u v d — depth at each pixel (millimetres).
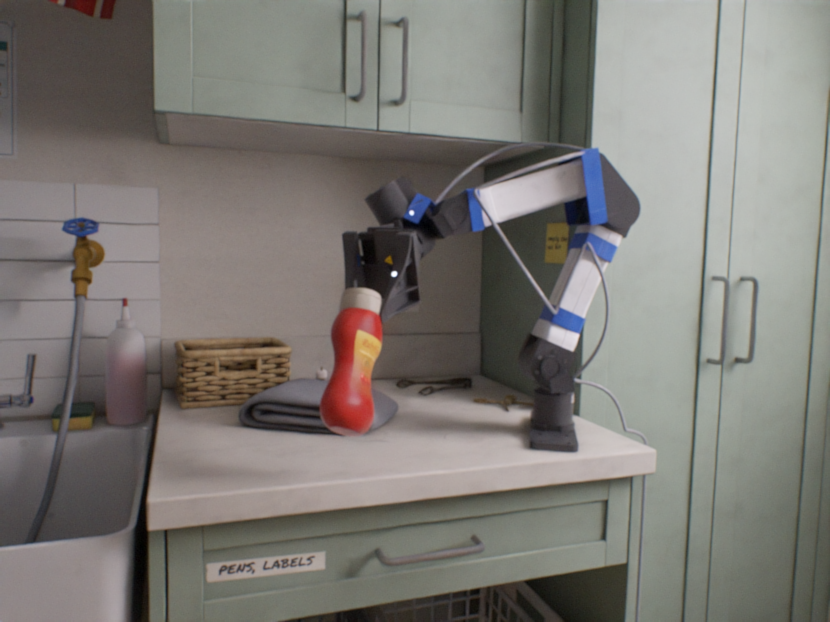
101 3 1018
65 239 1245
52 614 743
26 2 1196
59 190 1235
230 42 1018
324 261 1425
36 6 1202
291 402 1028
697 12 1190
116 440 1192
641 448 979
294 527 827
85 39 1233
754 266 1289
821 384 1373
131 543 781
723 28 1206
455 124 1150
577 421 1131
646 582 1267
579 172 986
